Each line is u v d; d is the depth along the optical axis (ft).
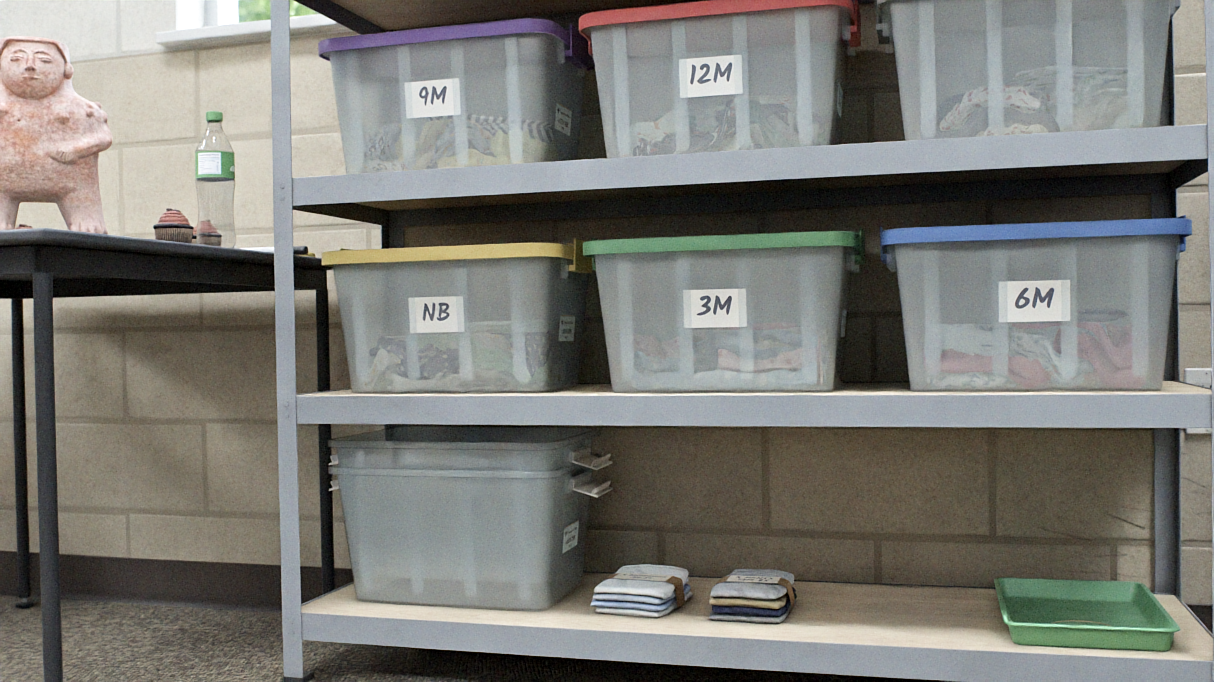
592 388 6.705
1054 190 6.517
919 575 6.814
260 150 7.999
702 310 5.971
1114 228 5.340
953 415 5.371
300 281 7.236
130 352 8.314
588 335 7.358
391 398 6.164
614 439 7.319
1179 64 6.383
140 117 8.267
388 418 6.171
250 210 8.027
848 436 6.918
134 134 8.283
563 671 6.507
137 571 8.312
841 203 6.848
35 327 5.113
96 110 5.545
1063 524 6.585
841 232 5.711
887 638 5.621
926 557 6.802
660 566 6.637
